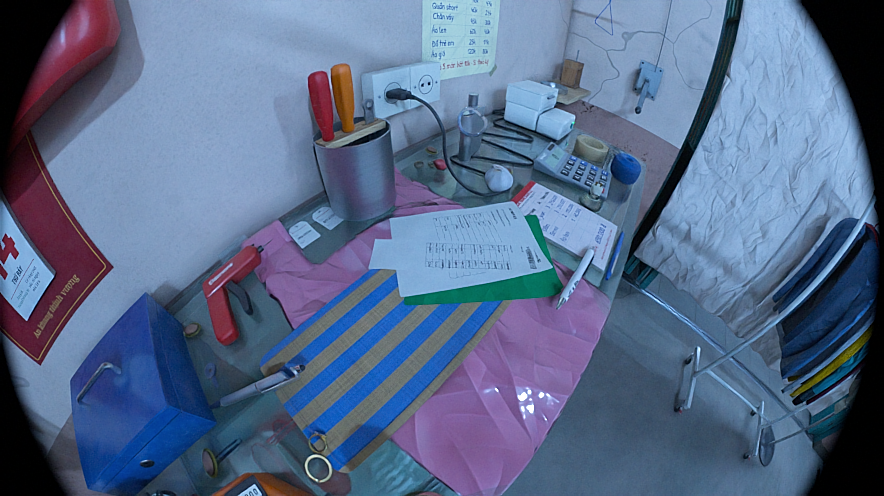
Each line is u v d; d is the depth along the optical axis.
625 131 0.982
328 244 0.556
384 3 0.318
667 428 0.852
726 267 0.824
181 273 0.299
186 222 0.279
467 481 0.188
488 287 0.334
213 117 0.243
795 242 0.433
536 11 0.613
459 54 0.522
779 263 0.543
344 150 0.319
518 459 0.201
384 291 0.328
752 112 0.422
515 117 0.680
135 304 0.193
